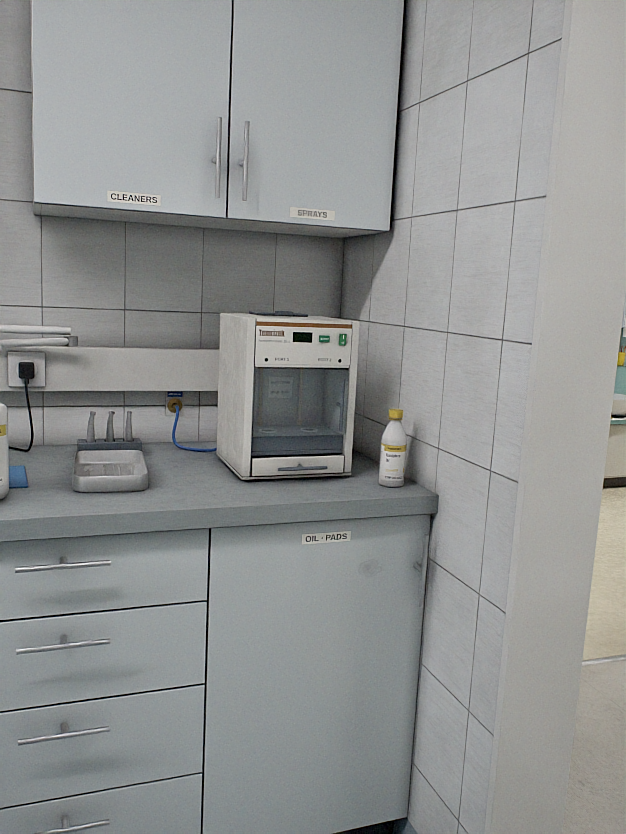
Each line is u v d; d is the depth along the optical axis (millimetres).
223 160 1615
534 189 1288
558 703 1427
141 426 1978
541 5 1265
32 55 1456
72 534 1352
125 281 1900
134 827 1519
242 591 1511
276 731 1595
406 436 1746
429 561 1650
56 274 1841
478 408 1459
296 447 1666
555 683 1415
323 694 1620
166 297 1942
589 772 2131
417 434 1695
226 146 1612
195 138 1587
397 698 1689
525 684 1390
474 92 1460
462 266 1508
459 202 1516
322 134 1680
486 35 1419
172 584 1457
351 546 1580
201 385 1967
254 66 1604
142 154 1556
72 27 1471
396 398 1792
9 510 1359
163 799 1531
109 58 1503
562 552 1366
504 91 1367
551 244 1244
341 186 1717
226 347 1738
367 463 1874
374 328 1904
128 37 1509
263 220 1669
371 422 1928
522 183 1320
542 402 1293
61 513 1357
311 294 2077
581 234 1261
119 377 1891
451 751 1570
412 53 1697
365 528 1584
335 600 1589
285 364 1610
